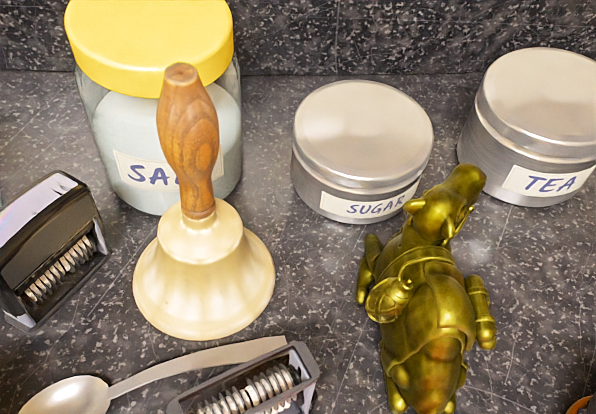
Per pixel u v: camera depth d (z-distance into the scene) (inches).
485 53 18.55
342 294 14.11
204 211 11.58
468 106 18.28
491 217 15.81
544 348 13.71
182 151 9.76
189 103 9.17
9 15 16.27
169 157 10.04
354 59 18.23
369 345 13.40
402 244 12.33
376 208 14.74
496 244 15.31
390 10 16.97
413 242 12.05
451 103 18.32
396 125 14.68
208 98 9.49
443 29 17.67
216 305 12.93
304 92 18.17
